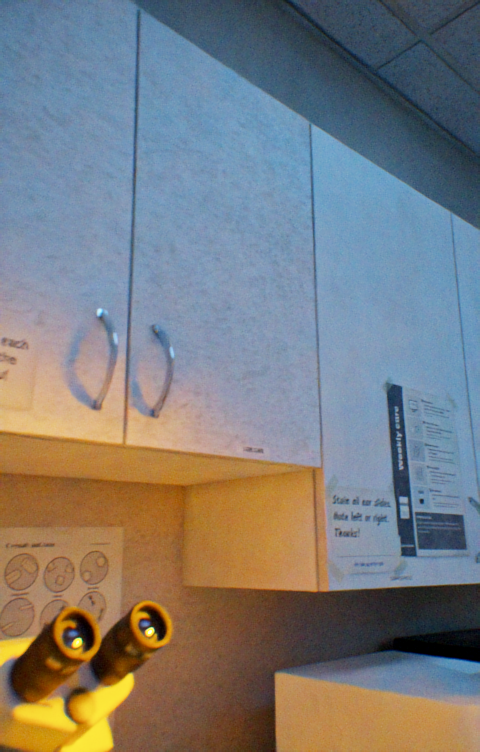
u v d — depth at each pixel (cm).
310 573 94.7
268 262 97.3
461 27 177.2
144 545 110.9
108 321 73.2
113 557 106.4
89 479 106.2
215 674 115.9
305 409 96.4
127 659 48.6
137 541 110.1
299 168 107.3
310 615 134.7
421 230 131.6
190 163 90.0
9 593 94.4
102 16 84.5
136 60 87.9
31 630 95.5
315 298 104.0
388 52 184.6
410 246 127.4
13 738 45.9
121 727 102.4
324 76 178.8
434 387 123.1
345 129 181.2
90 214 76.9
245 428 87.2
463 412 128.6
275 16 168.2
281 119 106.5
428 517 112.5
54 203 73.9
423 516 111.5
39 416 67.5
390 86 199.3
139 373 77.1
